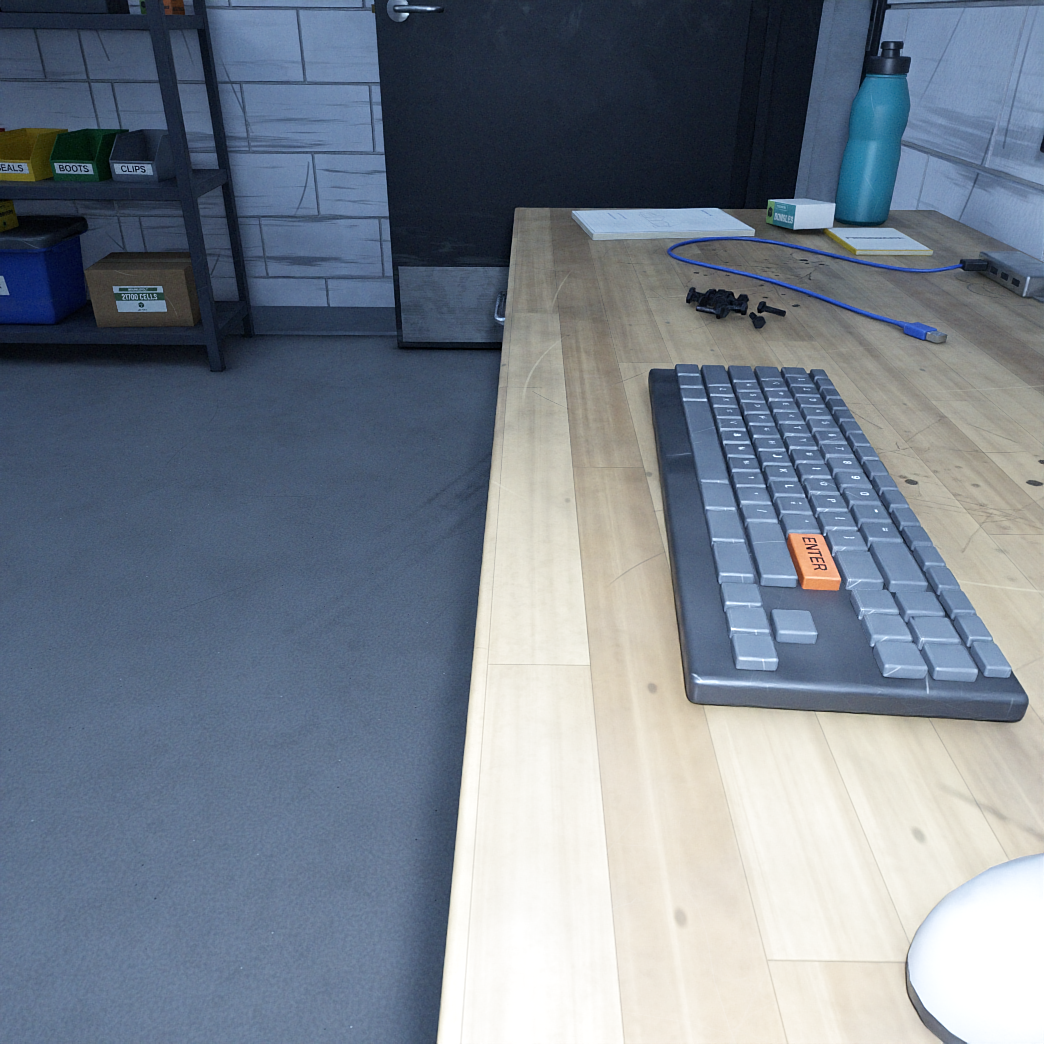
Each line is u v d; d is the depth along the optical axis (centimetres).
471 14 252.1
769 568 40.5
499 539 47.0
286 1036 98.0
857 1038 24.1
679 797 31.5
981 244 109.6
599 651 38.7
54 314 280.2
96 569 180.1
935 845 29.7
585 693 36.3
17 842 120.7
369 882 115.3
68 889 114.3
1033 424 60.8
